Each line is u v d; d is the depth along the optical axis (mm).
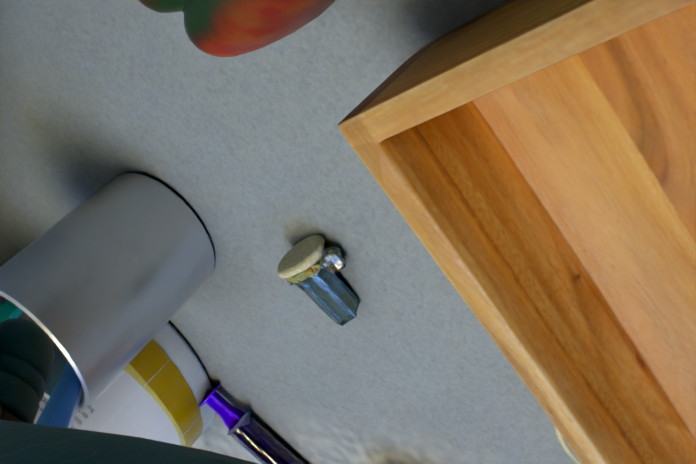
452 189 288
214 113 398
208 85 389
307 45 344
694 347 309
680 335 310
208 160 421
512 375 391
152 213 439
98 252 419
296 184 396
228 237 449
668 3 197
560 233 313
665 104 261
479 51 238
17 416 158
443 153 289
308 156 381
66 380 405
